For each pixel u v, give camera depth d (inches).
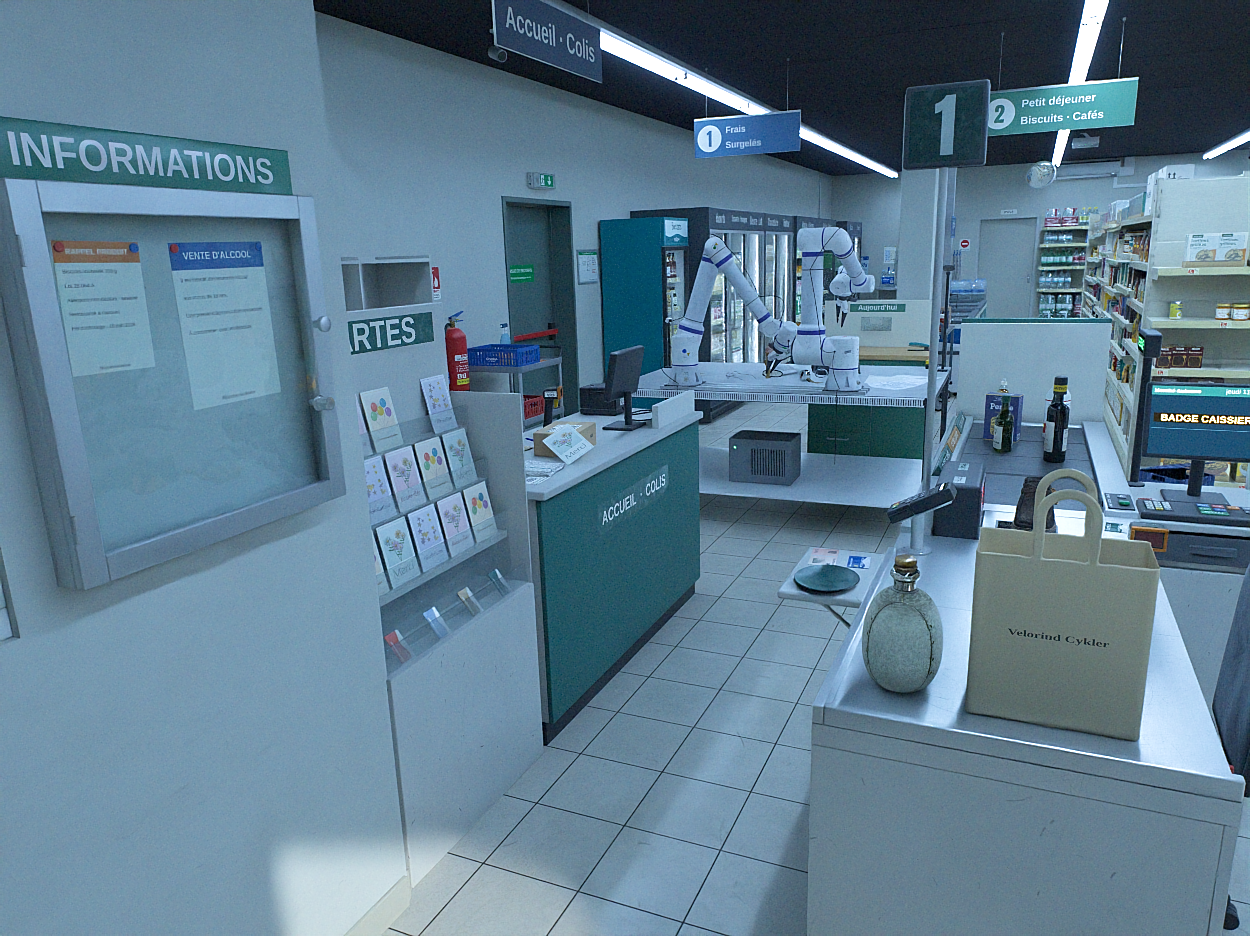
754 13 196.66
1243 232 206.59
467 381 229.93
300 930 77.58
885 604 61.78
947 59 252.11
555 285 298.19
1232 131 449.37
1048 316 594.76
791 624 156.77
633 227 303.90
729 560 190.15
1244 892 89.51
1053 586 55.74
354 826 83.16
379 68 203.22
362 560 81.45
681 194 380.15
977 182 612.33
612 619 134.18
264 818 72.77
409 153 215.03
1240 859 94.26
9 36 50.61
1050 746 53.26
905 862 58.92
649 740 120.88
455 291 236.30
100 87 55.69
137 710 61.31
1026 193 601.70
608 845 99.67
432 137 222.66
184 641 64.41
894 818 58.49
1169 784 50.87
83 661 57.44
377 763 85.58
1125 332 291.62
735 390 200.92
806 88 290.97
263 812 72.62
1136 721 55.57
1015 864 55.81
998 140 456.82
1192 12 207.87
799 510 224.85
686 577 163.55
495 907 90.70
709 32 212.45
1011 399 139.20
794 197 555.69
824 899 62.18
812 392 194.04
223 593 67.29
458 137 232.53
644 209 345.63
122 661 59.99
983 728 58.01
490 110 245.01
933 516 96.73
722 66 252.12
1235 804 49.67
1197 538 105.34
